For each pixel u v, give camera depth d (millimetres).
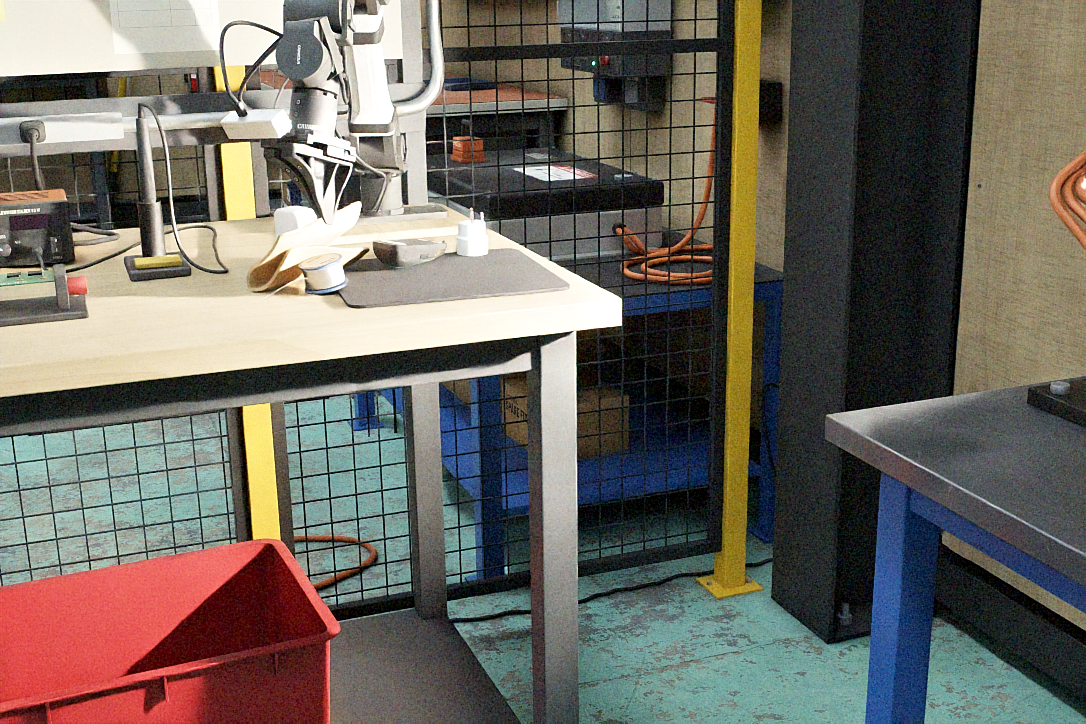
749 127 2573
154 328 1510
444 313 1553
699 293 2865
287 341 1476
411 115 2188
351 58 1906
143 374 1429
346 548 3090
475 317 1549
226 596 2147
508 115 4145
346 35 1610
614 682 2488
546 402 1666
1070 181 1413
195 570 2116
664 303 2841
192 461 3660
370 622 2394
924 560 1480
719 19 2516
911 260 2570
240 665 1811
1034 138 2231
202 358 1447
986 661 2535
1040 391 1491
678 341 3618
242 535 2436
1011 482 1284
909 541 1465
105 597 2064
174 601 2112
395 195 2048
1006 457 1349
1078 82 2121
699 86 3335
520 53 2386
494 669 2542
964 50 2382
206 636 2146
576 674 1789
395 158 2004
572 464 1703
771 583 2876
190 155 6877
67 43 1974
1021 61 2239
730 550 2818
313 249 1671
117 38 1997
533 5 4347
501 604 2804
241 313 1570
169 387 1498
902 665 1509
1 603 1999
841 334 2437
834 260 2431
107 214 6356
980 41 2330
